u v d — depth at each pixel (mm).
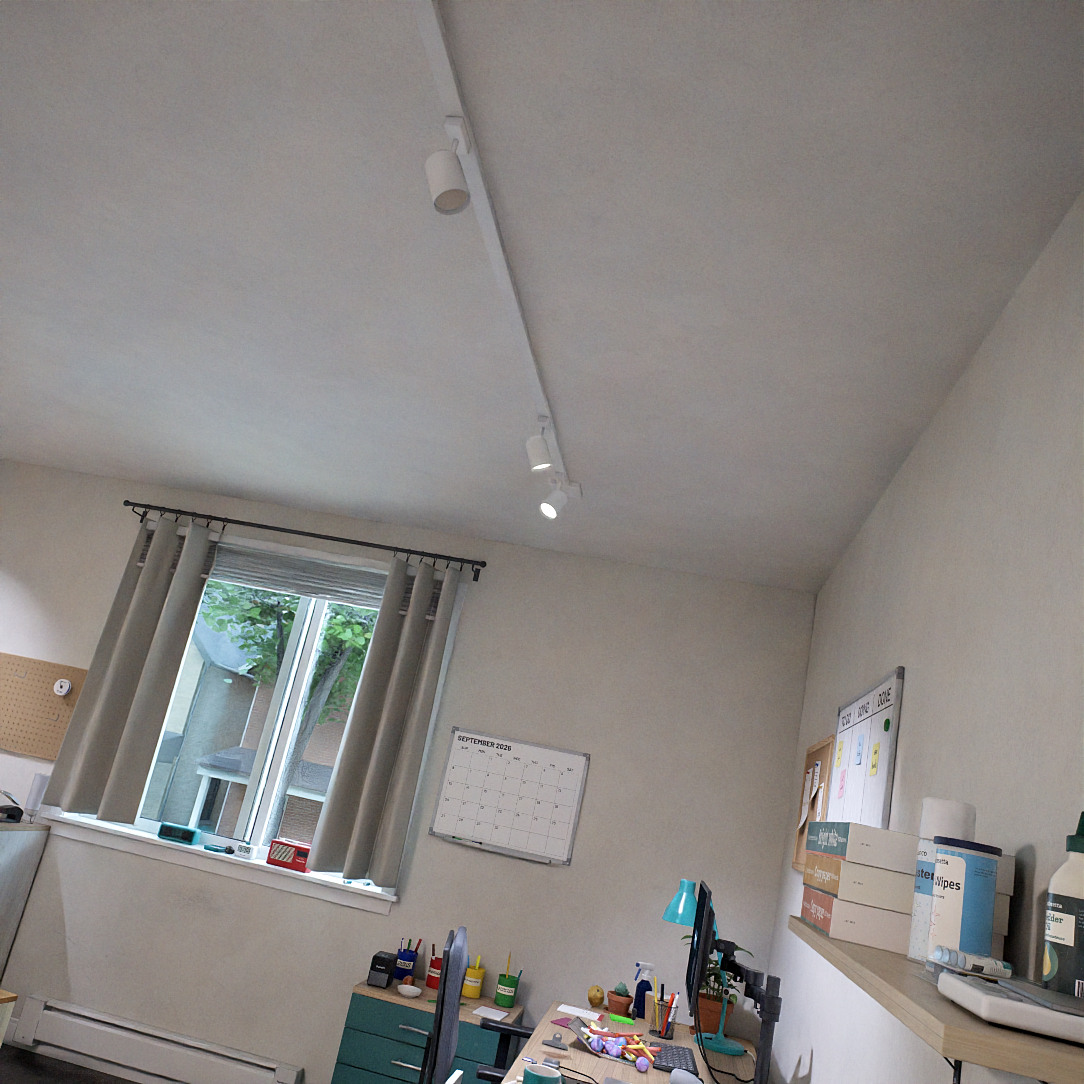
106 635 4241
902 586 2296
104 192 2055
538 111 1535
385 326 2398
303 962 3805
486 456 3180
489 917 3768
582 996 3641
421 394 2779
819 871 1399
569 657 4035
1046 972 876
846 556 3316
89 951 3922
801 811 3306
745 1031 3538
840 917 1249
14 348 3117
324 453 3517
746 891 3679
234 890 3922
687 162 1579
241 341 2677
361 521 4340
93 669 4197
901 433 2378
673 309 2035
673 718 3907
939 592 1927
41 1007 3814
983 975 922
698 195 1654
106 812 3945
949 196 1528
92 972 3896
